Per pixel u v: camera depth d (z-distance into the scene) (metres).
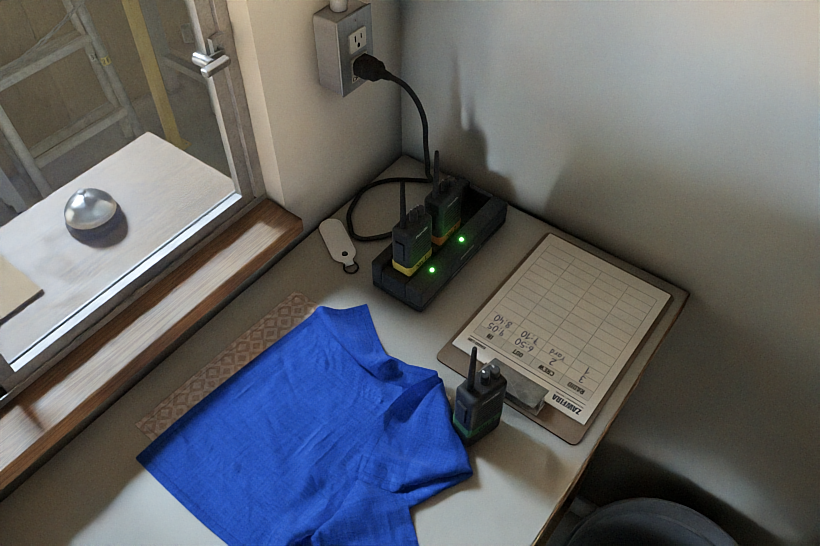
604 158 1.013
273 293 1.060
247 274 1.006
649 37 0.851
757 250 0.946
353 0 0.941
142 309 0.941
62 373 0.873
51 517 0.827
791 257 0.918
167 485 0.854
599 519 1.369
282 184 1.041
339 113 1.076
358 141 1.157
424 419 0.899
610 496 1.616
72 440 0.896
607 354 0.978
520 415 0.921
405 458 0.869
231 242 1.024
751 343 1.057
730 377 1.130
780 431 1.134
